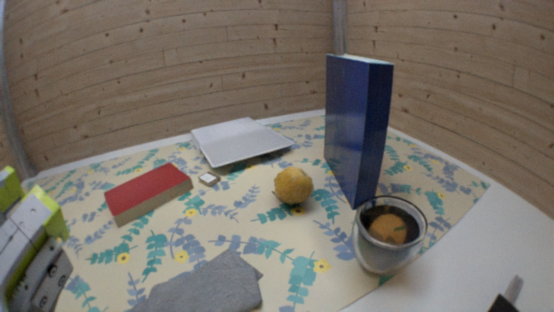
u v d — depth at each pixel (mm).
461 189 388
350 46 809
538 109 253
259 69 770
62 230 84
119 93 607
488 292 179
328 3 757
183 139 713
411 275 246
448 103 501
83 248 288
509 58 294
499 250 231
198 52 665
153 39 589
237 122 734
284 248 314
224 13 643
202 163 555
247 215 382
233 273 268
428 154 538
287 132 710
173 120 719
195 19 616
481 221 299
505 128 351
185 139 711
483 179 411
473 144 450
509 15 249
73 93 532
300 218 369
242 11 662
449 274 230
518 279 158
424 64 540
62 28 429
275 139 594
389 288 236
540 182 266
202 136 642
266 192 439
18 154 452
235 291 242
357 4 699
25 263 52
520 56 264
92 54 518
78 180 491
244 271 269
